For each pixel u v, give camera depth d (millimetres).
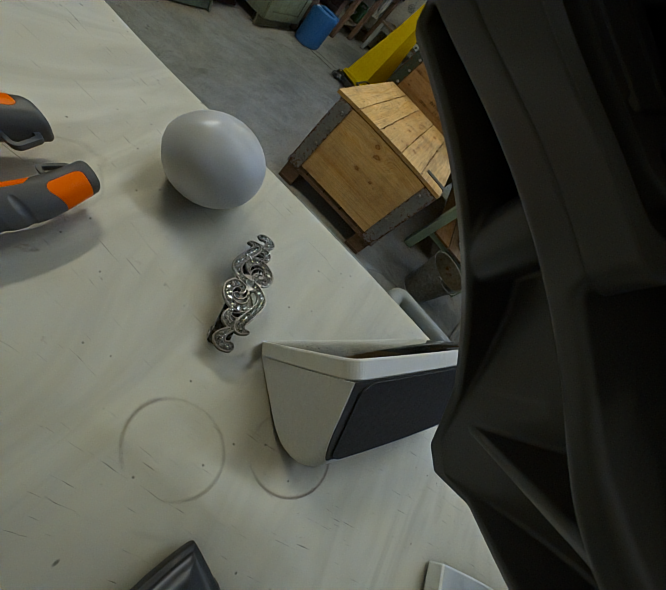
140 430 132
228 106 1523
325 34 2438
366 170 1358
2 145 136
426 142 1523
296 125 1843
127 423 129
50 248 132
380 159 1299
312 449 144
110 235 157
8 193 110
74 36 186
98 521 106
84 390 121
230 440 161
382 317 283
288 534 153
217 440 156
